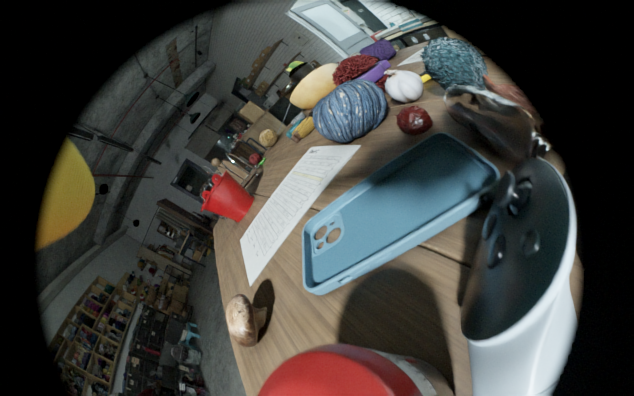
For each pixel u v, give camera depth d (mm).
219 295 2678
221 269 371
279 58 2318
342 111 169
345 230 151
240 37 1790
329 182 209
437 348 74
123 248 4555
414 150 123
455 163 98
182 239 3987
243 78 3259
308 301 152
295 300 164
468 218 84
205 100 4804
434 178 108
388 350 91
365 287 120
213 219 6158
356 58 180
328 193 201
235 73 3184
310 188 235
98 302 2254
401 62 255
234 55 2426
